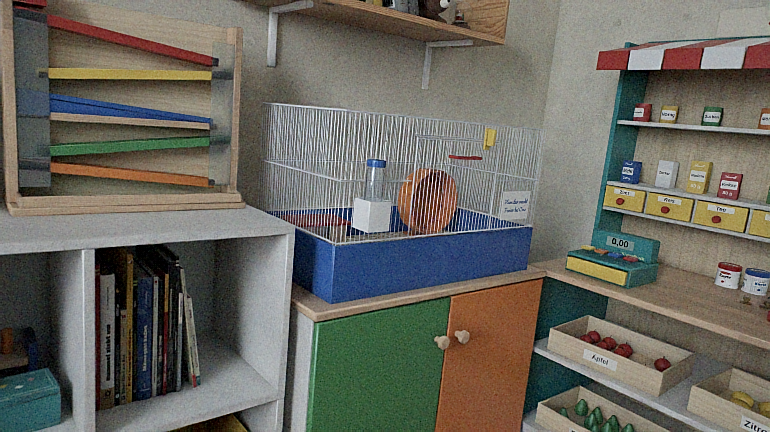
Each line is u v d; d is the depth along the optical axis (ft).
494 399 5.125
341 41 5.032
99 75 3.376
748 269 5.155
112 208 3.400
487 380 4.988
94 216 3.284
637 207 5.647
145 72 3.539
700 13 5.698
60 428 3.136
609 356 4.982
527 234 5.092
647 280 5.090
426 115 5.894
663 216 5.444
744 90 5.321
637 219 6.204
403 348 4.182
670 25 5.937
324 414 3.803
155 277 3.395
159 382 3.554
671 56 4.922
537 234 7.404
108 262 3.678
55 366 3.774
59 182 3.493
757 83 5.233
